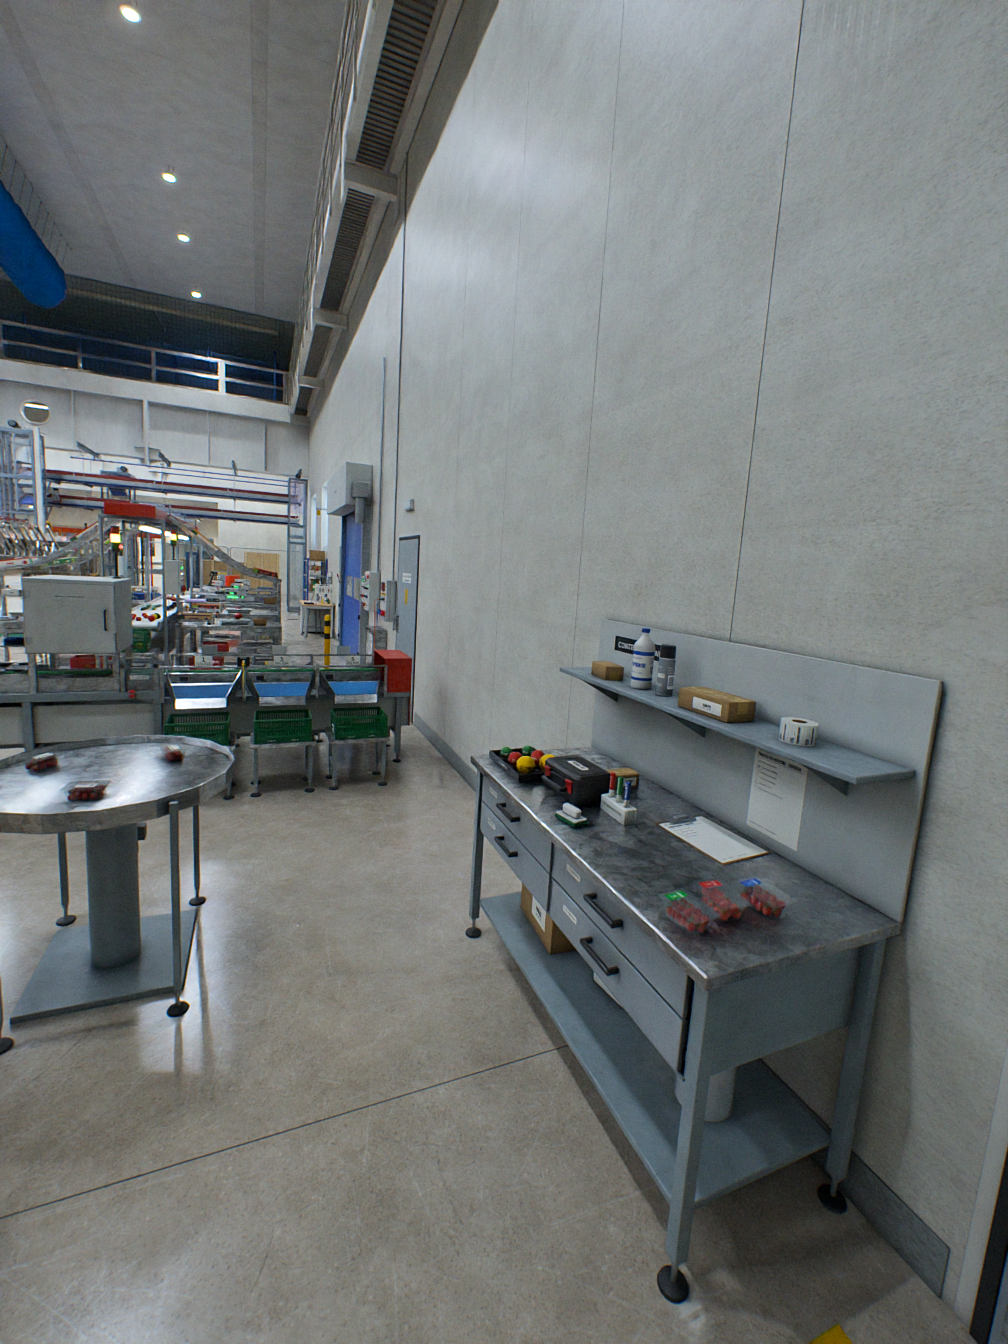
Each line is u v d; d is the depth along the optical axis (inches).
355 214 334.88
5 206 460.03
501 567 164.68
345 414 463.29
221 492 712.69
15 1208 61.25
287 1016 89.18
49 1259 57.08
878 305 64.45
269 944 105.47
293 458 798.15
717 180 87.12
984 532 55.01
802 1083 73.38
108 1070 78.07
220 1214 61.89
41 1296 54.24
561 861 78.31
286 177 474.25
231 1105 74.21
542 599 140.83
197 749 108.90
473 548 186.22
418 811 166.64
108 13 338.29
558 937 95.45
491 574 171.77
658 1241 61.94
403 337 276.95
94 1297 54.41
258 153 447.64
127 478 673.58
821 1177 69.79
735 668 82.39
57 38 357.19
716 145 87.32
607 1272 58.89
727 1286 58.35
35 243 519.39
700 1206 59.23
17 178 497.68
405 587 270.37
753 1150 64.58
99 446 711.46
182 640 324.79
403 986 97.07
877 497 64.53
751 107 81.11
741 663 81.36
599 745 115.29
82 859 130.03
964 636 56.56
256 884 124.47
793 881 68.71
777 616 76.97
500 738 165.27
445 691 214.08
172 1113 72.66
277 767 194.48
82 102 407.59
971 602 56.01
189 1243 59.12
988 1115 54.67
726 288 85.42
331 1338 52.58
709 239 88.66
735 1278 59.06
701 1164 62.66
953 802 57.45
